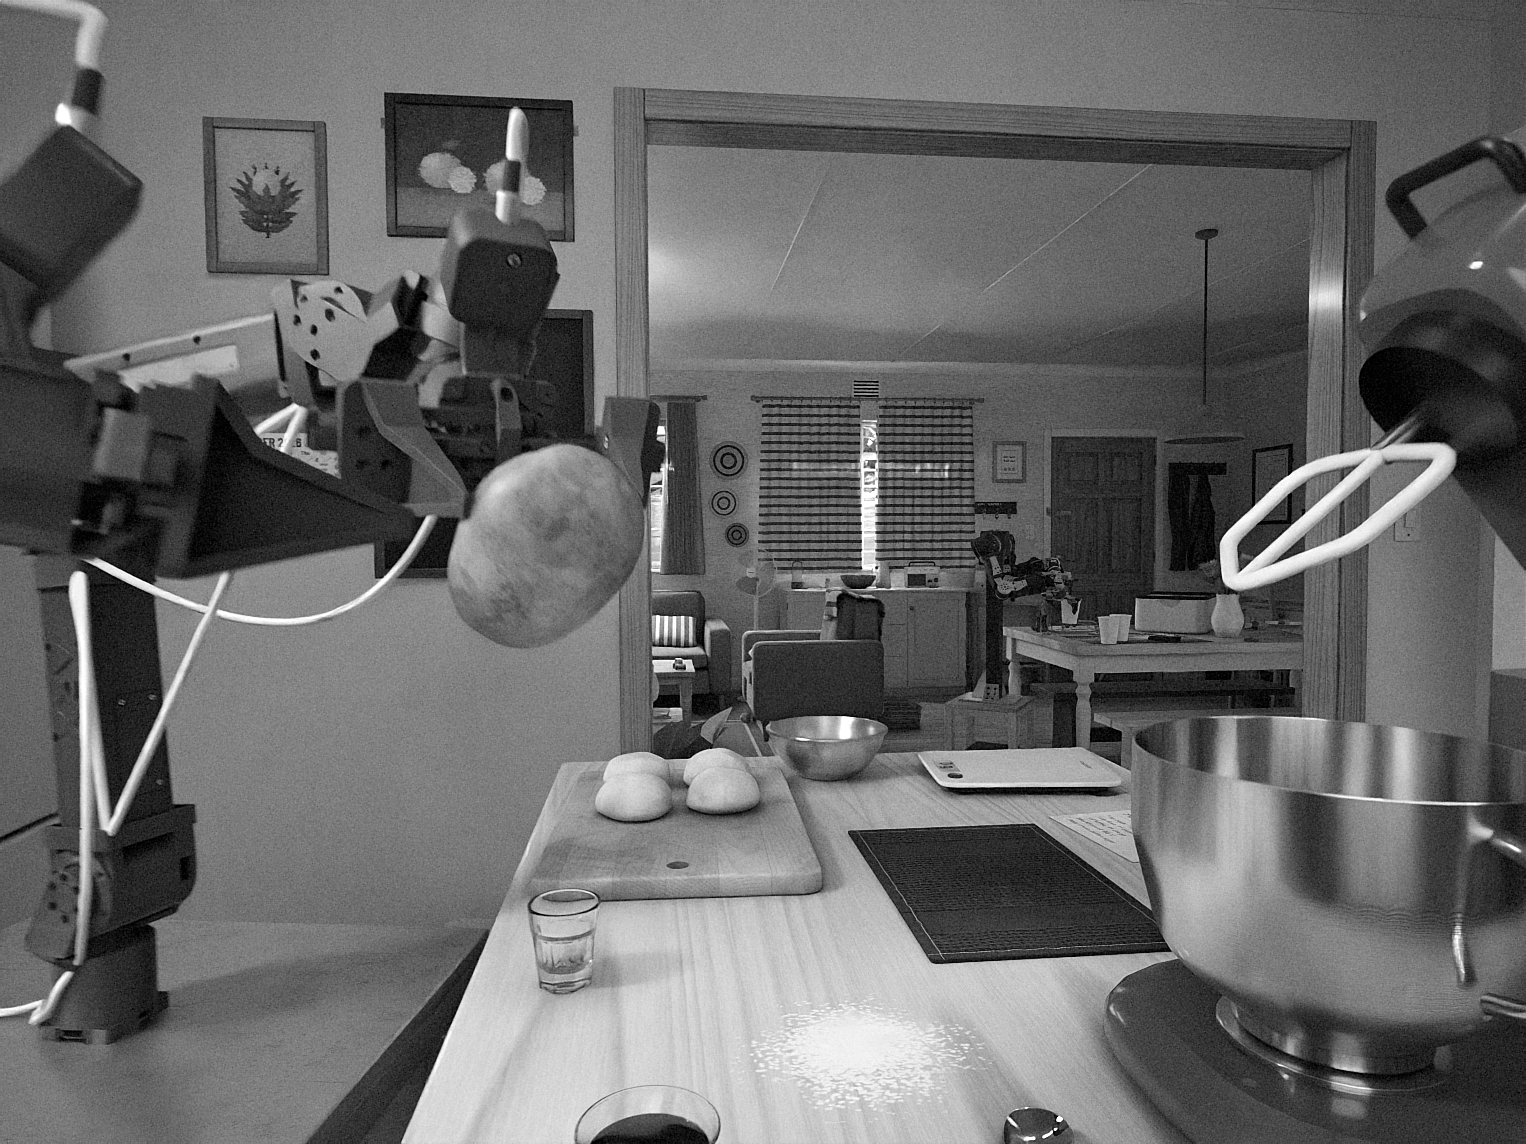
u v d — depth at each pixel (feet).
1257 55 7.749
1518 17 7.711
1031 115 7.515
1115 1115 1.636
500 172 7.127
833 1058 1.817
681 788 3.553
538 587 1.237
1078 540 25.381
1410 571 8.064
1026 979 2.141
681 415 23.781
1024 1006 2.018
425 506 1.294
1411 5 7.847
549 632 1.306
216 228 6.918
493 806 7.318
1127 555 25.543
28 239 0.925
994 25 7.508
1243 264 15.869
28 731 5.701
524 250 1.448
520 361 1.713
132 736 2.081
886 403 24.667
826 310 18.909
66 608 2.027
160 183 6.898
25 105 6.783
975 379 24.896
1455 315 1.561
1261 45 7.750
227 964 2.441
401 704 7.216
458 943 2.561
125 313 6.905
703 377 24.139
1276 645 13.025
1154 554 25.571
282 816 7.154
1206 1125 1.479
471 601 1.270
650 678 7.404
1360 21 7.833
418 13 7.044
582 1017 1.982
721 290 17.348
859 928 2.427
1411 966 1.353
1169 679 25.726
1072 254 15.258
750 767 3.874
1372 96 7.868
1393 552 8.041
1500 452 1.669
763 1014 1.990
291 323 1.734
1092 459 25.338
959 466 24.563
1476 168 7.991
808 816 3.409
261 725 7.113
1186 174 11.917
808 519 24.258
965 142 7.630
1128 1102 1.673
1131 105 7.652
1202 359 24.254
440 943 2.562
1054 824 3.298
